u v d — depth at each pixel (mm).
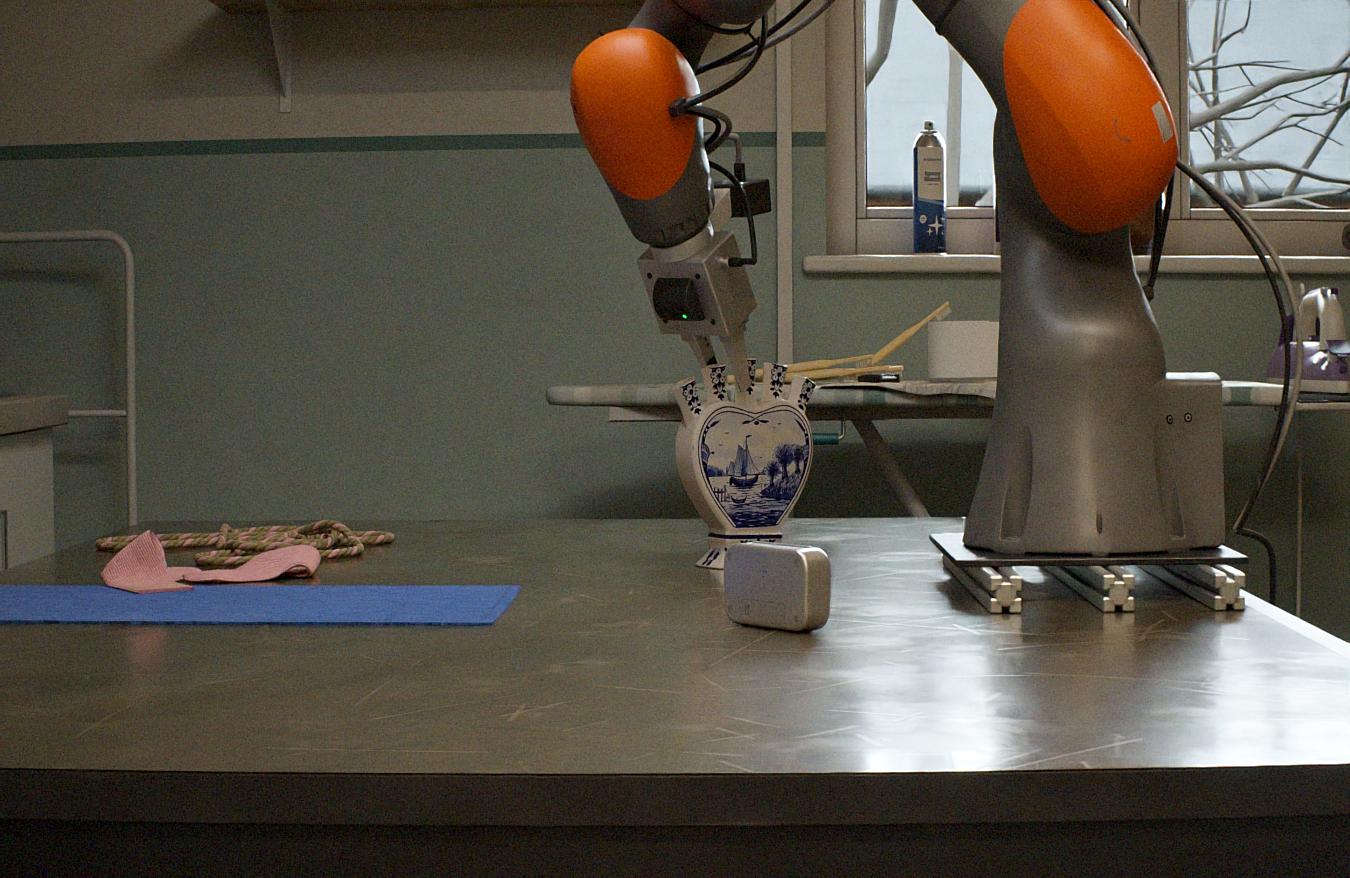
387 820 1431
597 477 4055
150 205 4043
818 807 1427
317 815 1431
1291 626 2105
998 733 1554
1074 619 2153
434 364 4050
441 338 4048
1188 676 1792
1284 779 1422
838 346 4041
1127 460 2329
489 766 1451
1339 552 4047
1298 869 1435
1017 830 1436
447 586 2443
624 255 4038
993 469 2388
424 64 4028
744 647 1988
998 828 1436
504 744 1529
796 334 4041
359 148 4035
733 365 2628
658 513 4057
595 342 4045
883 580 2502
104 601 2309
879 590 2407
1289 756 1449
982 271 4012
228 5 3915
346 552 2779
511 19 4023
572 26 4022
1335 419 4037
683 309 2570
